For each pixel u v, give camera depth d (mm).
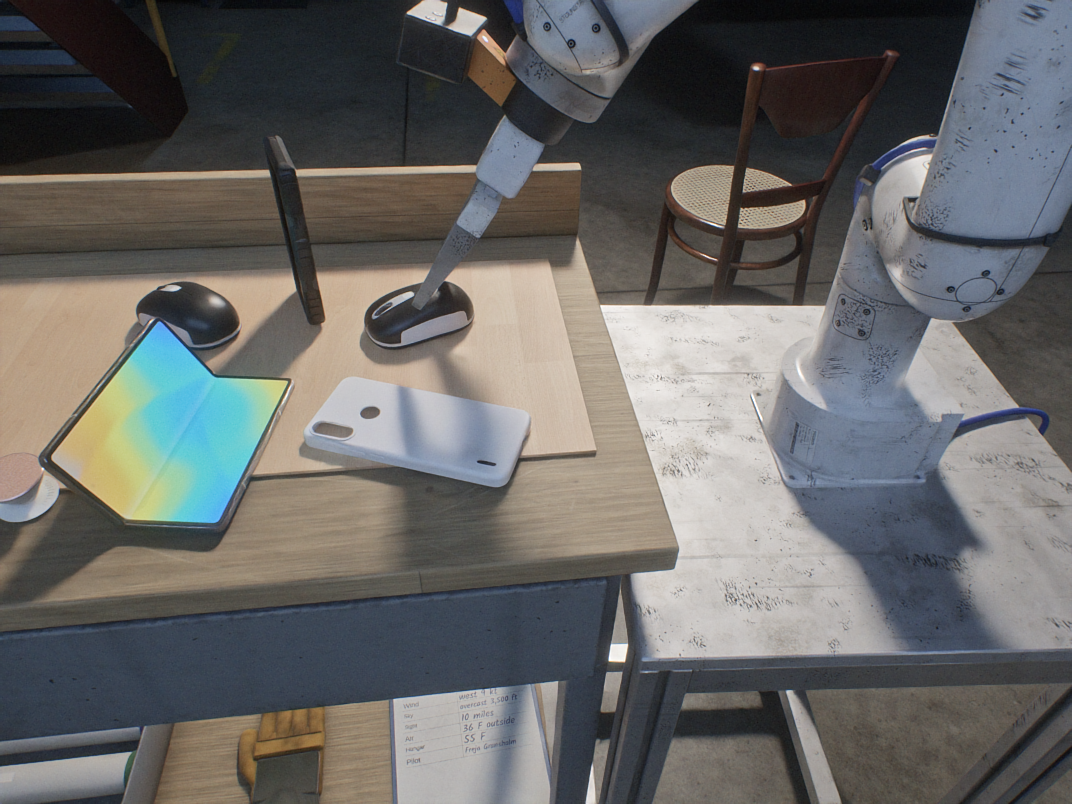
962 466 672
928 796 1285
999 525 620
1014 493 648
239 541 476
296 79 4058
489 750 1098
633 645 548
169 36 4599
